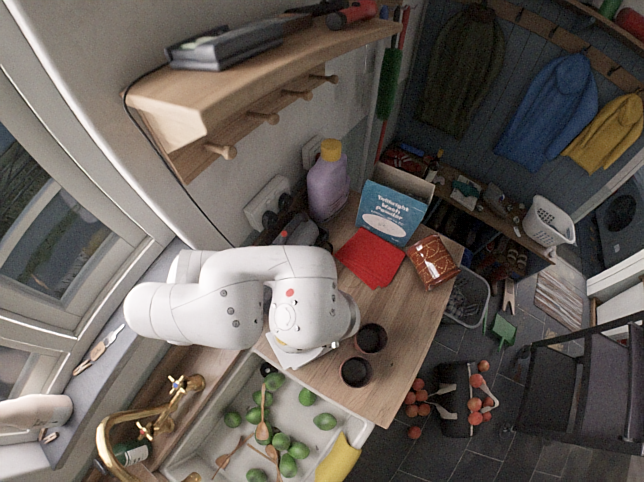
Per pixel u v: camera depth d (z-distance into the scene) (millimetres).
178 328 225
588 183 935
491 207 1383
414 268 716
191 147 323
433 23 908
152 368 478
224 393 582
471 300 1436
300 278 241
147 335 235
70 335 303
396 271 712
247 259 248
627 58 346
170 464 431
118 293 398
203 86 161
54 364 276
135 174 272
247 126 407
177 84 172
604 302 1321
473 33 776
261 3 272
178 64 188
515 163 1252
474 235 1735
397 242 744
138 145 255
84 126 206
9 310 177
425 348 588
